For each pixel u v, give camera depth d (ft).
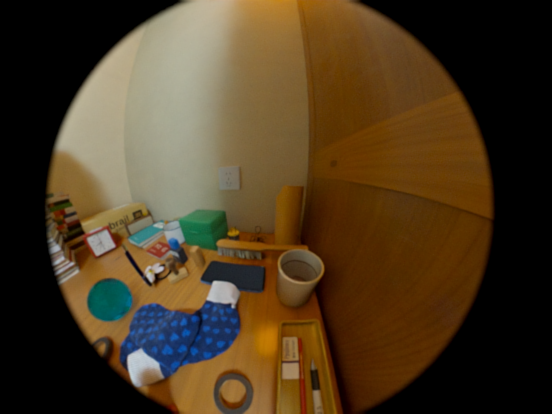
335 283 0.452
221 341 0.279
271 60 0.642
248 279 0.686
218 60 0.621
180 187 1.280
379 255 0.232
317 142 0.775
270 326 0.397
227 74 0.727
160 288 0.469
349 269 0.371
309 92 0.728
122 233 0.822
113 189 0.978
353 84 0.229
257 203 1.288
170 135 1.015
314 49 0.357
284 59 0.626
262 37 0.465
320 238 0.746
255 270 0.773
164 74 0.594
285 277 0.446
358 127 0.299
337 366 0.166
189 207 1.378
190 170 1.190
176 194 1.322
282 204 0.920
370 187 0.293
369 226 0.296
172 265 0.543
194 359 0.165
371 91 0.170
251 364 0.207
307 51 0.464
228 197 1.286
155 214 1.503
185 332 0.233
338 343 0.247
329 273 0.539
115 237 0.698
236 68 0.694
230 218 1.383
